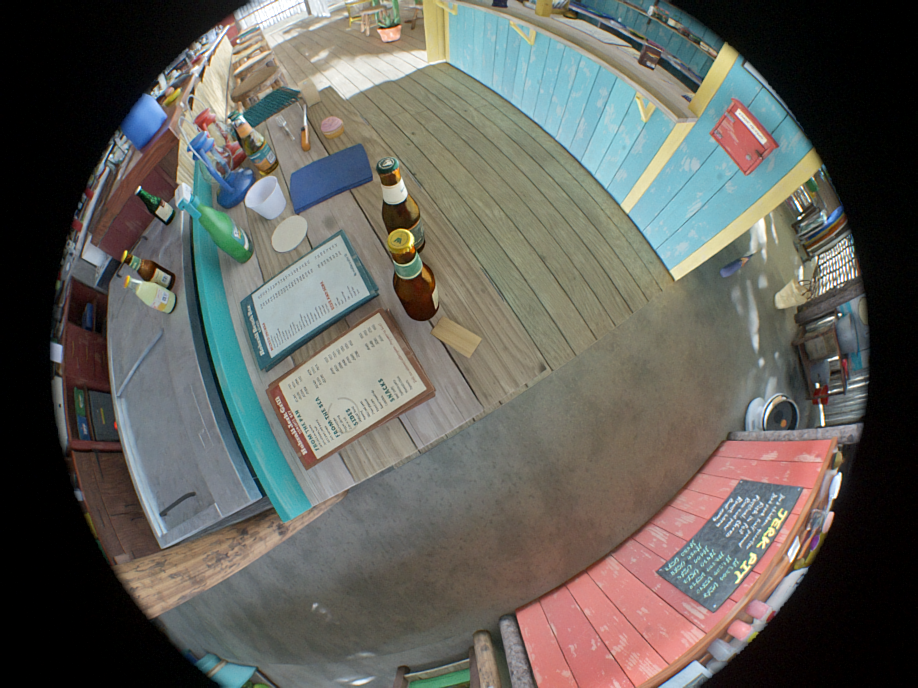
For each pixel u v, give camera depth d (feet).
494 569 4.174
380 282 1.855
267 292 1.788
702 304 4.958
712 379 4.693
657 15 2.399
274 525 2.285
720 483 3.498
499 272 5.004
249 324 1.752
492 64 5.051
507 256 5.070
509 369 1.765
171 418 1.829
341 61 6.569
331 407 1.627
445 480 4.450
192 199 1.188
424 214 1.939
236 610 3.721
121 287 1.999
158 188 1.904
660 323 4.876
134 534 2.522
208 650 3.059
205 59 2.154
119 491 2.749
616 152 4.346
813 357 4.144
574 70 3.548
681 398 4.640
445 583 4.124
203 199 1.829
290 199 1.991
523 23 2.749
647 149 3.664
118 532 2.023
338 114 2.179
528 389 4.685
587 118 4.310
